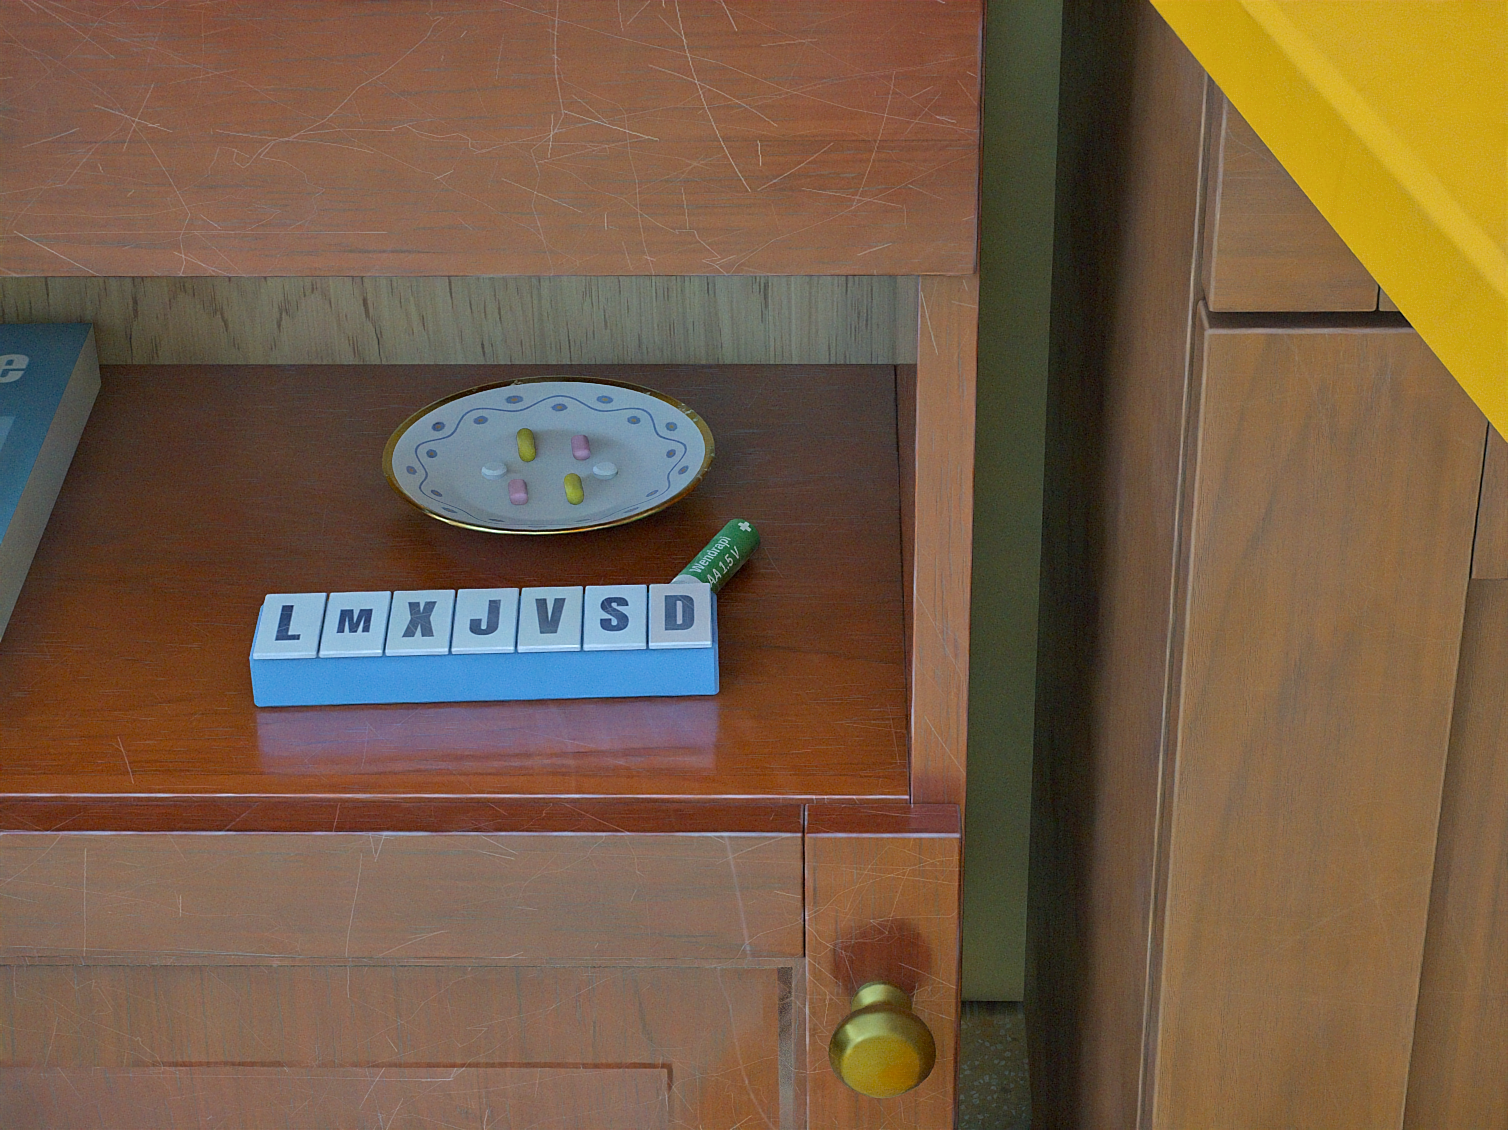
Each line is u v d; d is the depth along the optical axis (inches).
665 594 40.46
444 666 39.61
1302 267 28.03
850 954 38.32
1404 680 30.28
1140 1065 33.89
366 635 39.66
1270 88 9.72
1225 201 27.71
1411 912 31.73
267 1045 39.47
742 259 33.47
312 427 46.80
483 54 32.34
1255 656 30.18
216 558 43.34
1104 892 38.40
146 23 32.27
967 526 35.93
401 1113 39.90
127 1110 39.99
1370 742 30.66
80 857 37.87
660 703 39.86
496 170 33.01
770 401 47.34
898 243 33.33
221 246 33.56
